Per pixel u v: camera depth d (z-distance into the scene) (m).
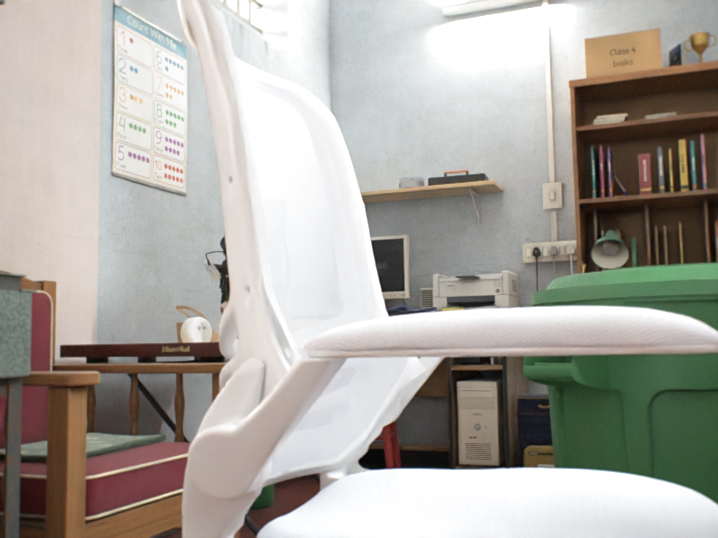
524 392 3.692
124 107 2.688
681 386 1.350
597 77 3.485
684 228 3.599
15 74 2.257
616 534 0.726
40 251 2.312
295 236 0.903
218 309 3.185
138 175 2.747
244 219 0.690
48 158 2.360
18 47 2.272
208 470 0.611
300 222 0.937
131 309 2.681
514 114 3.955
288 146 0.991
